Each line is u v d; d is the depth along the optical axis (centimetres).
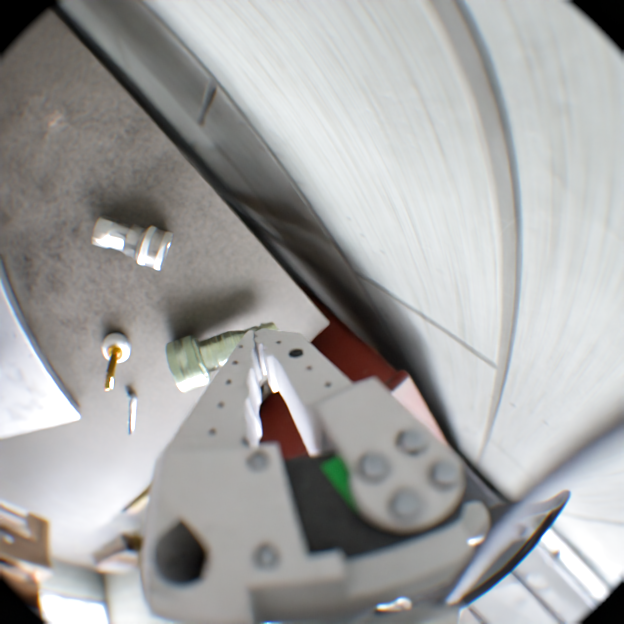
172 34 10.8
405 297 22.7
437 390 40.6
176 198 14.9
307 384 7.6
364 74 6.8
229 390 7.6
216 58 11.6
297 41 6.9
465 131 6.0
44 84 5.7
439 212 10.4
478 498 67.3
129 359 18.2
